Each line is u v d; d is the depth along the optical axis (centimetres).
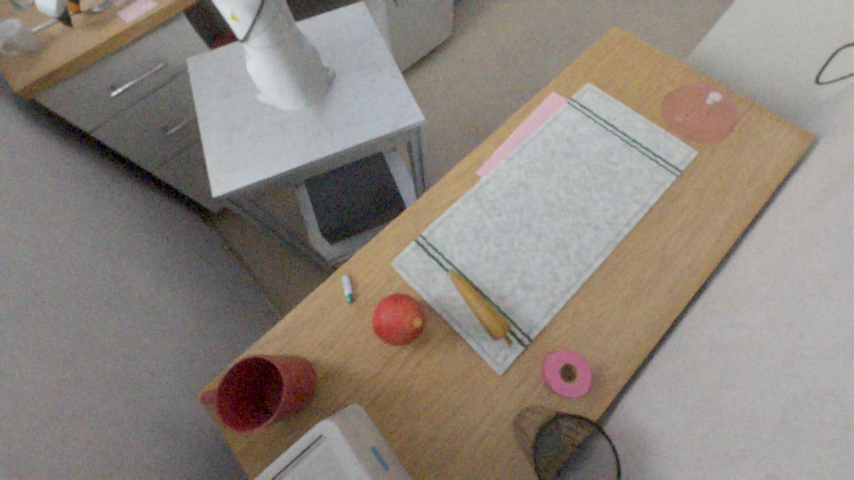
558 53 169.5
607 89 59.6
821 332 26.7
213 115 71.0
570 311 46.0
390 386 43.6
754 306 35.8
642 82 59.8
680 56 164.9
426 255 49.5
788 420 23.3
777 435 23.2
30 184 61.0
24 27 72.3
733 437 25.8
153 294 66.6
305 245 102.2
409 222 52.0
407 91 70.8
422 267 48.9
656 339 44.1
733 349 33.3
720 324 38.2
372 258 50.2
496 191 52.8
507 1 185.3
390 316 39.8
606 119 56.7
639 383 42.4
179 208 122.6
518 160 54.6
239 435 42.4
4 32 72.9
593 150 54.6
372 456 34.0
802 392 24.1
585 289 47.0
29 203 56.8
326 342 46.1
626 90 59.3
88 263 57.5
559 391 40.3
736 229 49.1
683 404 33.0
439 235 50.6
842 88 64.9
